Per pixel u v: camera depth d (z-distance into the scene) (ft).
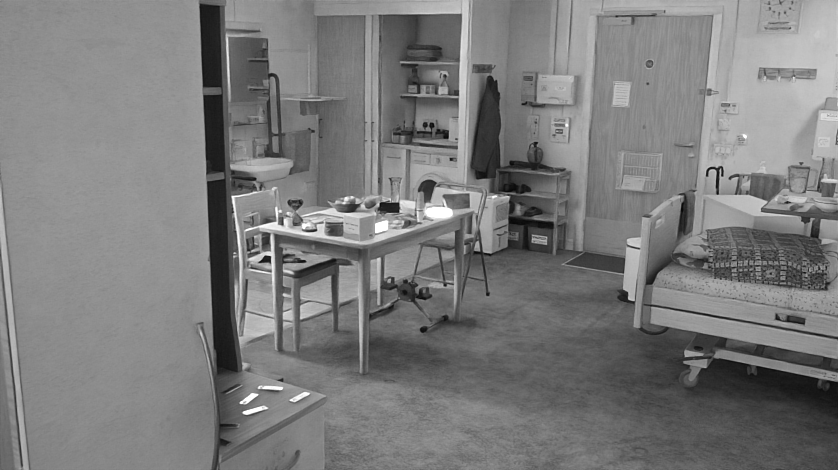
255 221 22.606
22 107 4.032
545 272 20.562
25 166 4.089
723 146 20.307
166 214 4.930
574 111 22.298
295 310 14.507
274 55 22.367
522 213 22.836
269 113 22.263
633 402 12.780
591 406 12.600
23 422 4.283
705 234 14.435
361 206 16.190
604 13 21.189
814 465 10.873
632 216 21.948
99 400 4.682
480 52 21.576
